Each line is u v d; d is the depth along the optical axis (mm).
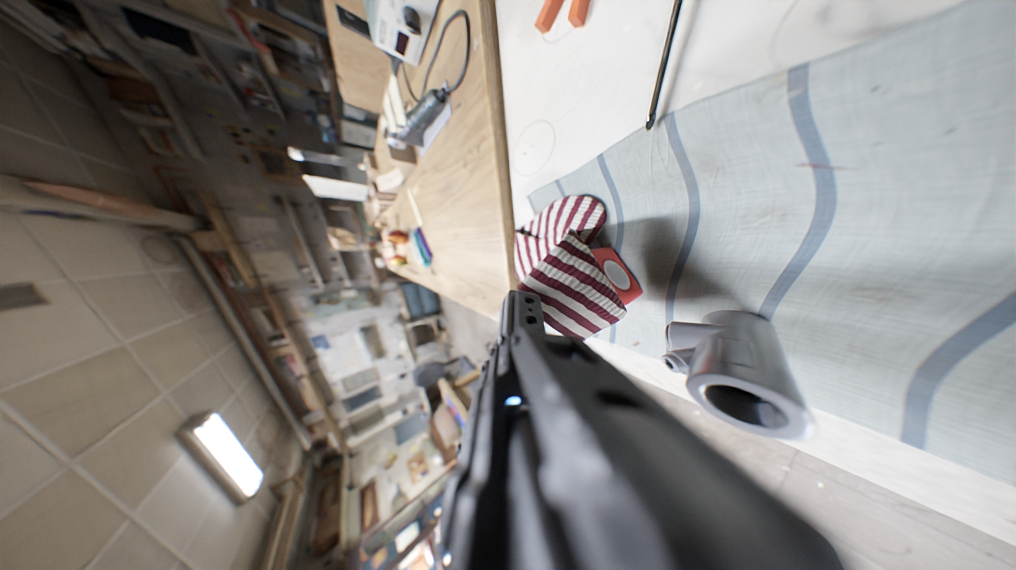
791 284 113
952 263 81
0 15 970
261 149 1979
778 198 109
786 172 105
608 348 219
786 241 110
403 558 1835
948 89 74
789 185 105
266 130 2145
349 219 2728
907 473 101
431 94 286
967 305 81
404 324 3022
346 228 2723
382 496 2543
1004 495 85
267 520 1853
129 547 1019
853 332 102
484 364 102
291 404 2608
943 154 77
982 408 84
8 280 934
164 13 1307
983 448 85
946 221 80
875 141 86
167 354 1493
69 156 1314
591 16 152
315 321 2665
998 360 79
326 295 2672
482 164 277
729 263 130
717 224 129
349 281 2814
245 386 2133
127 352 1269
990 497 87
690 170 132
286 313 2471
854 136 89
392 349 3383
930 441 94
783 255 112
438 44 277
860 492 549
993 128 70
